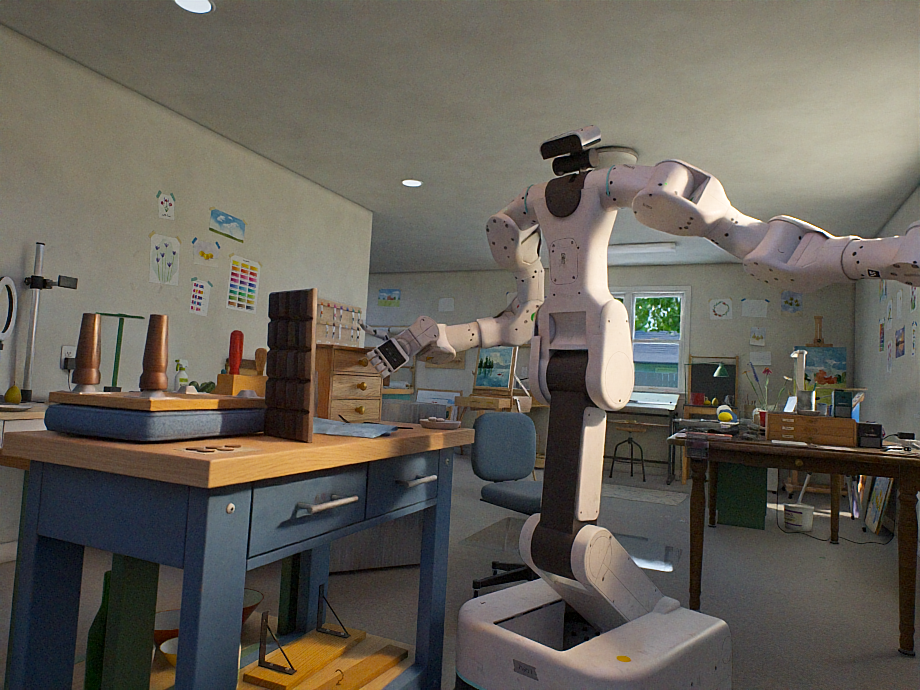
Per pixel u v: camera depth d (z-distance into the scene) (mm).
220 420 1083
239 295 4162
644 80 2984
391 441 1265
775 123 3371
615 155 3799
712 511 4449
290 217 4612
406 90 3221
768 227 1340
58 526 1008
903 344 4473
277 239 4489
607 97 3177
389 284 8773
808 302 6600
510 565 2861
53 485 1021
